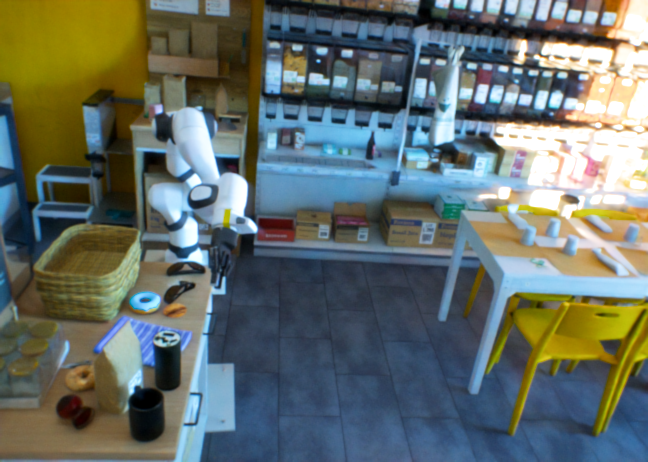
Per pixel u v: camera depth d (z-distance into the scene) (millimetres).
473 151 3861
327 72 3816
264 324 3219
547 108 3645
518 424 2724
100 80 3770
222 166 3958
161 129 1858
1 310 1620
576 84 3786
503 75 3935
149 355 1596
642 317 2366
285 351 3023
